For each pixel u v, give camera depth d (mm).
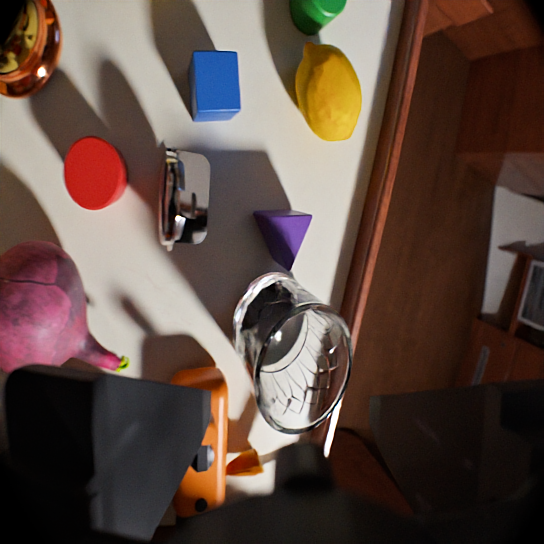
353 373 1345
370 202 299
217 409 243
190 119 229
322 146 278
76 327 180
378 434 119
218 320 268
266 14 237
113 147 183
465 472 69
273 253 261
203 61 190
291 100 259
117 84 205
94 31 192
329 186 288
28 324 150
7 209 188
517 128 1078
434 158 1318
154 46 210
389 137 285
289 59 251
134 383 77
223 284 264
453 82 1293
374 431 125
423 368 1544
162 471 89
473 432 67
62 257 178
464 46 1245
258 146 254
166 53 214
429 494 83
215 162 243
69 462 60
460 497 69
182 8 212
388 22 283
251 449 293
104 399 65
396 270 1339
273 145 259
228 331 273
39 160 192
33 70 170
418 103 1229
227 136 243
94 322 226
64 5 180
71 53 188
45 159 194
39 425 61
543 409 58
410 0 278
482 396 65
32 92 178
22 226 195
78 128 200
